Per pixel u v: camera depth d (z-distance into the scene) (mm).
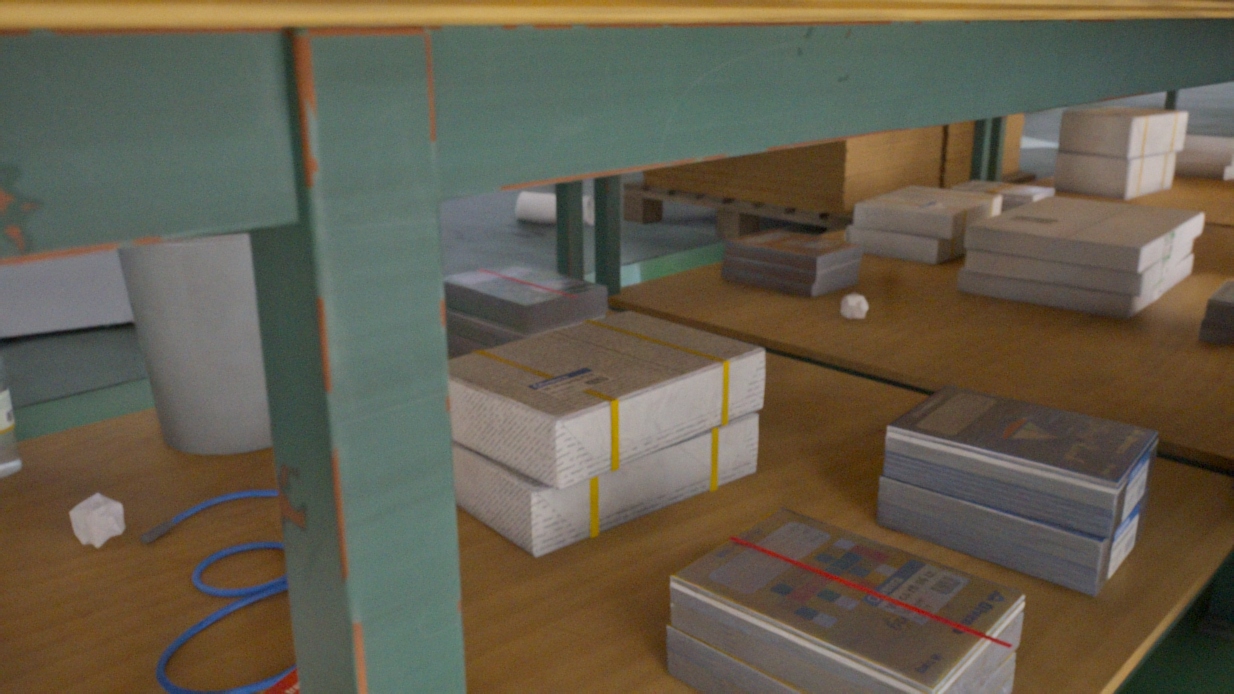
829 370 1707
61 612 1016
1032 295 2095
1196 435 1445
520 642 968
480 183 311
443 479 314
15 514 1215
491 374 1200
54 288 2452
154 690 899
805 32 412
